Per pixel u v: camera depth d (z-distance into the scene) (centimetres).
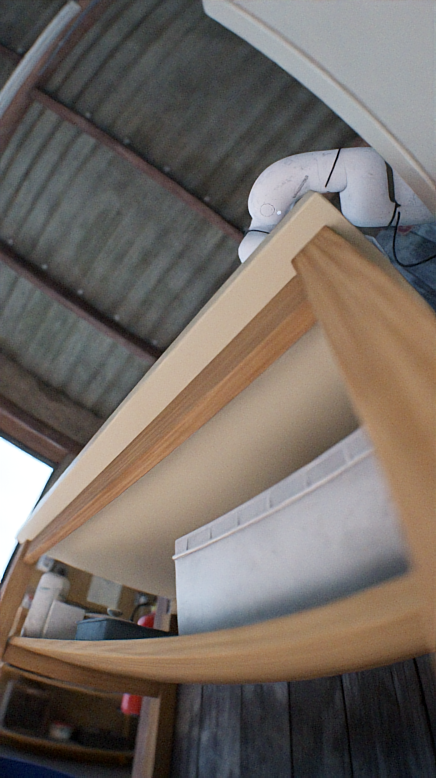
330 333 19.6
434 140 17.2
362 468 21.9
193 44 177.5
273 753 31.1
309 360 40.4
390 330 15.2
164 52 180.8
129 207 220.8
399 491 9.5
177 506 57.0
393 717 26.7
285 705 40.1
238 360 33.3
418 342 13.1
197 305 248.8
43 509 62.1
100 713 95.9
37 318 247.6
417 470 9.5
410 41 10.4
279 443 47.6
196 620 23.6
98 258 233.5
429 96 13.3
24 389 244.7
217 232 230.2
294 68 23.2
